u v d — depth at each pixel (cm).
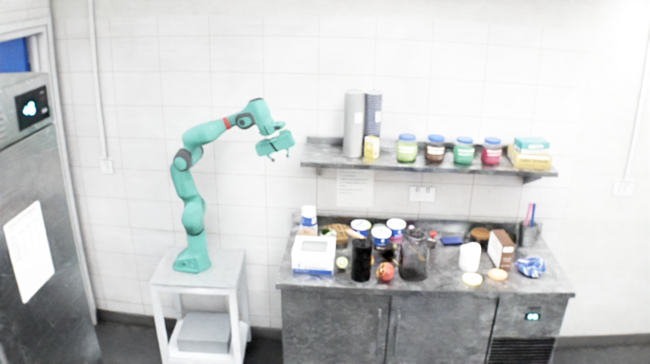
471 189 290.8
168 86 283.2
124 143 297.1
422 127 280.6
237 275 276.2
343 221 300.0
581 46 258.0
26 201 160.4
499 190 289.7
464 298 242.3
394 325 250.4
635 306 310.8
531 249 276.4
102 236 321.0
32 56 272.1
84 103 290.3
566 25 255.0
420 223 296.9
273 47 271.7
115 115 291.5
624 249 296.9
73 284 192.2
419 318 248.0
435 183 291.2
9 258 150.6
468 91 271.8
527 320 244.8
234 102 283.7
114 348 318.1
